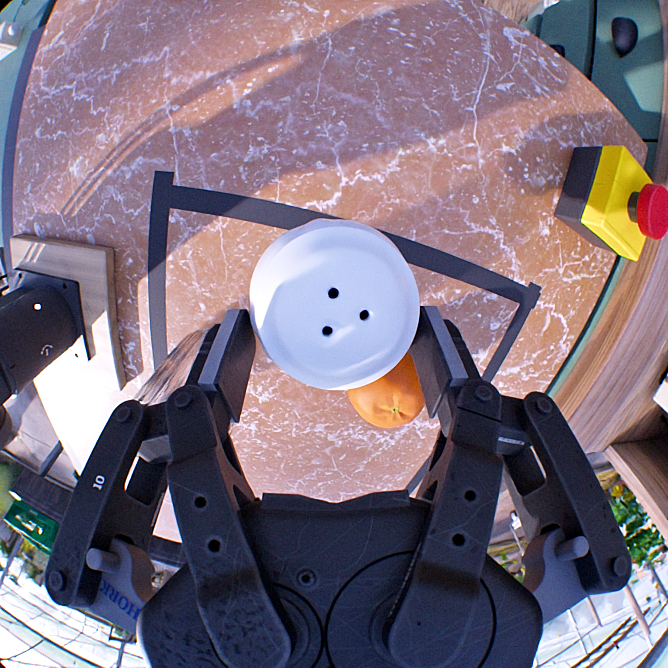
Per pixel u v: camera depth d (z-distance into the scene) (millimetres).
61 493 796
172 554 839
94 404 240
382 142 153
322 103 139
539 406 62
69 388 228
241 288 195
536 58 114
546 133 145
